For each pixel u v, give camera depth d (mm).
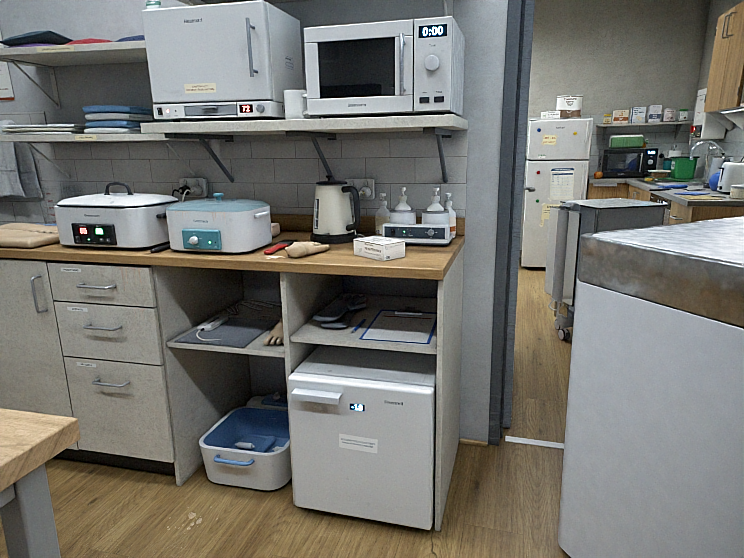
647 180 4629
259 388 2497
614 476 1406
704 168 4693
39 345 1997
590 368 1435
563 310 3397
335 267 1586
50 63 2278
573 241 3153
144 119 2190
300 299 1804
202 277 2068
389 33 1566
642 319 1267
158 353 1859
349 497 1759
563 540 1624
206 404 2143
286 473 1967
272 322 2033
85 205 1836
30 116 2453
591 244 1381
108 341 1906
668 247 1233
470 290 2106
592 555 1519
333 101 1660
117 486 2020
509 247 2081
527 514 1825
